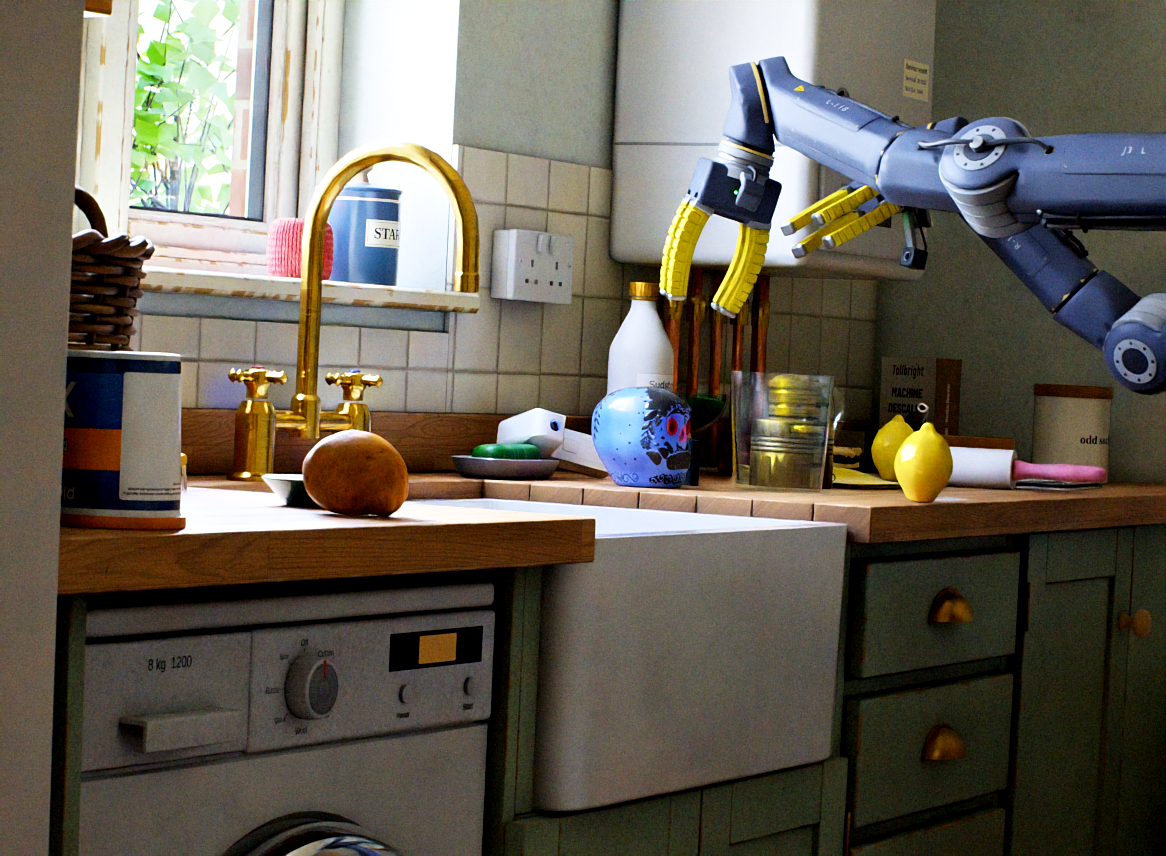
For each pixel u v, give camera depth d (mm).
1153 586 4233
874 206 3780
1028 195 3206
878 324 4830
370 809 2613
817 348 4646
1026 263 3809
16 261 1219
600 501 3468
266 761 2476
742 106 3466
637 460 3528
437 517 2654
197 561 2268
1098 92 4656
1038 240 3804
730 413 4271
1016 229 3261
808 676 3231
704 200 3487
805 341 4608
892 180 3311
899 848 3509
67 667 2226
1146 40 4619
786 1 3947
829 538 3253
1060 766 3975
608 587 2842
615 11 4075
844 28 4004
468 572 2793
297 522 2470
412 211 3767
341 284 3492
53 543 1248
